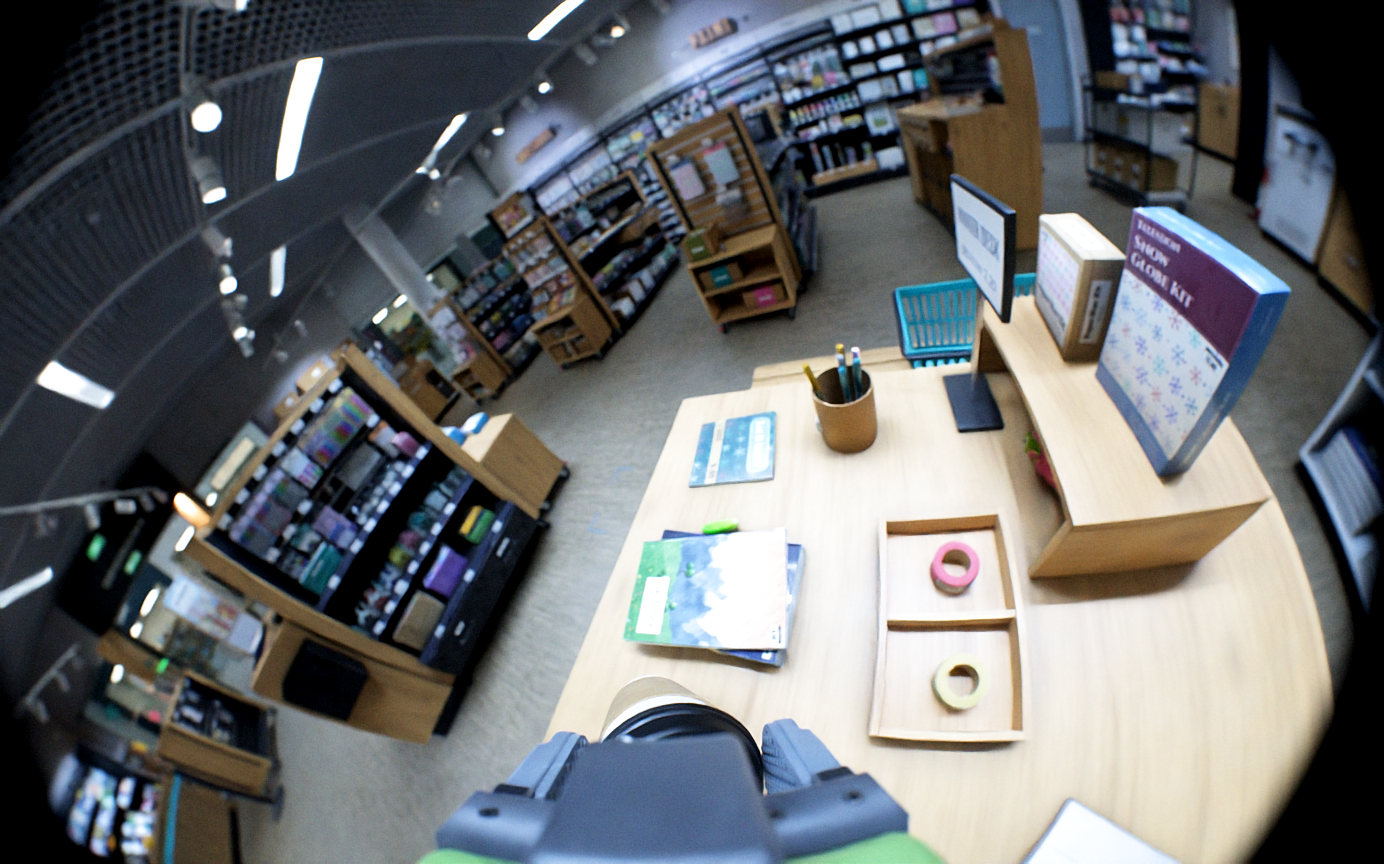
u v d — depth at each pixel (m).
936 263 1.860
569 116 4.264
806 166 3.968
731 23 2.736
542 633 1.416
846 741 0.257
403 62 1.748
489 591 1.467
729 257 2.187
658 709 0.104
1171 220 0.090
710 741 0.052
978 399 0.418
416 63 1.891
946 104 1.596
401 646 1.201
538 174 5.113
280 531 0.922
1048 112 2.072
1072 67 1.441
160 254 1.026
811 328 2.021
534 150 4.720
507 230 2.747
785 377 1.142
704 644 0.362
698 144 1.782
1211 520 0.102
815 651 0.339
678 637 0.381
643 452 1.974
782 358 1.956
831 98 2.944
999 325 0.344
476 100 3.355
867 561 0.379
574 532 1.787
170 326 1.662
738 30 2.832
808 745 0.079
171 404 2.432
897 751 0.227
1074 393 0.239
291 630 0.792
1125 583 0.185
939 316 0.809
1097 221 1.281
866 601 0.348
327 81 1.326
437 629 1.231
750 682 0.347
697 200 2.090
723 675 0.367
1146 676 0.122
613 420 2.367
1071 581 0.227
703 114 3.824
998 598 0.263
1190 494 0.117
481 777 0.986
